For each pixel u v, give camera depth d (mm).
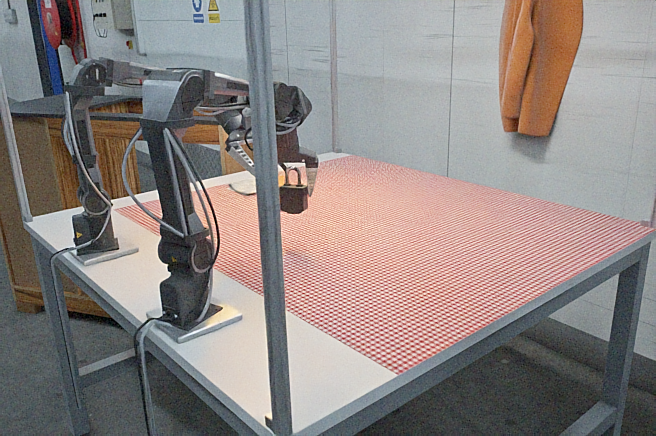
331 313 1123
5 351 2429
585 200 2087
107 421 1995
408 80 2610
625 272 1536
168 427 1958
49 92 7477
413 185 1908
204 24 3670
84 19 5663
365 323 1084
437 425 1933
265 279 731
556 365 2235
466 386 2126
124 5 4628
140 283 1271
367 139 2907
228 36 3483
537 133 2102
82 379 1860
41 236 1562
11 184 2534
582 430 1560
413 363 959
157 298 1203
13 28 7877
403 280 1250
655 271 1951
